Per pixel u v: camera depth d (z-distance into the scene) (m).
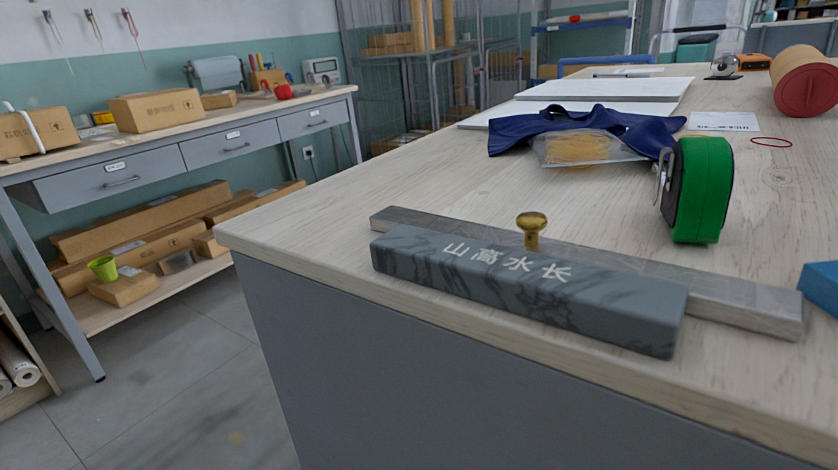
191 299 2.038
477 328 0.266
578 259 0.281
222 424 1.338
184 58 2.219
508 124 0.667
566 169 0.486
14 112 1.329
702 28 2.422
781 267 0.274
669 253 0.302
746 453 0.195
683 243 0.313
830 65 0.545
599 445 0.245
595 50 3.691
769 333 0.219
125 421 1.389
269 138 1.954
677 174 0.296
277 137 1.987
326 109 2.191
